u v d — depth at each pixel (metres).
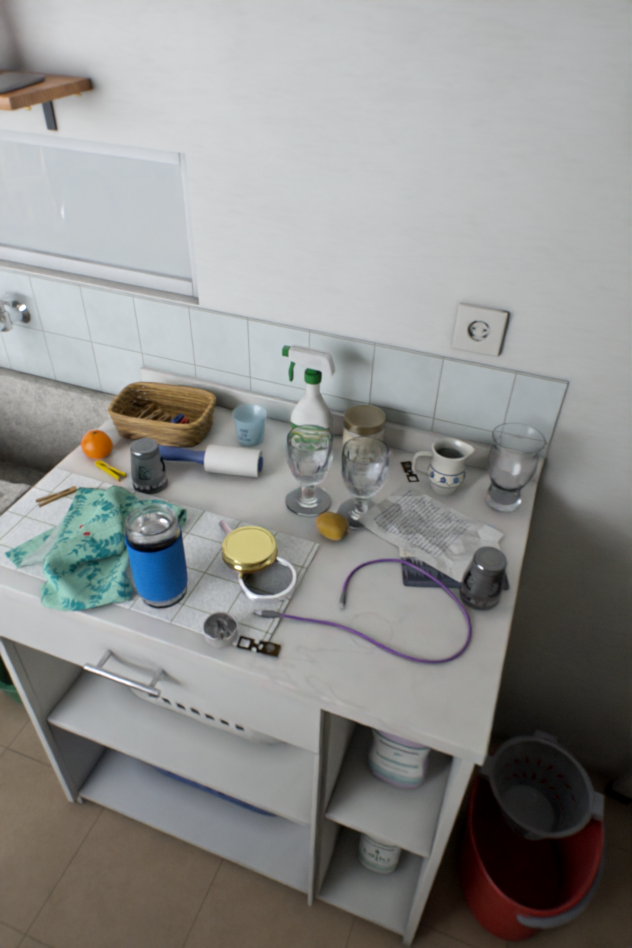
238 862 1.509
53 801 1.662
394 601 1.031
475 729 0.868
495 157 0.978
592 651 1.503
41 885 1.517
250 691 0.995
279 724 1.024
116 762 1.675
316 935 1.455
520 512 1.199
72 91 1.093
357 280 1.171
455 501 1.218
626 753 1.672
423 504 1.208
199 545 1.108
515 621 1.534
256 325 1.298
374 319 1.204
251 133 1.084
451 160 1.001
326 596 1.035
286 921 1.474
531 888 1.536
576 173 0.953
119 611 1.002
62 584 0.994
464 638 0.980
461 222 1.050
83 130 1.186
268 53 1.003
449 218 1.053
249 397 1.394
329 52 0.973
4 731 1.803
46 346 1.538
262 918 1.478
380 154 1.032
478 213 1.033
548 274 1.050
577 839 1.490
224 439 1.347
